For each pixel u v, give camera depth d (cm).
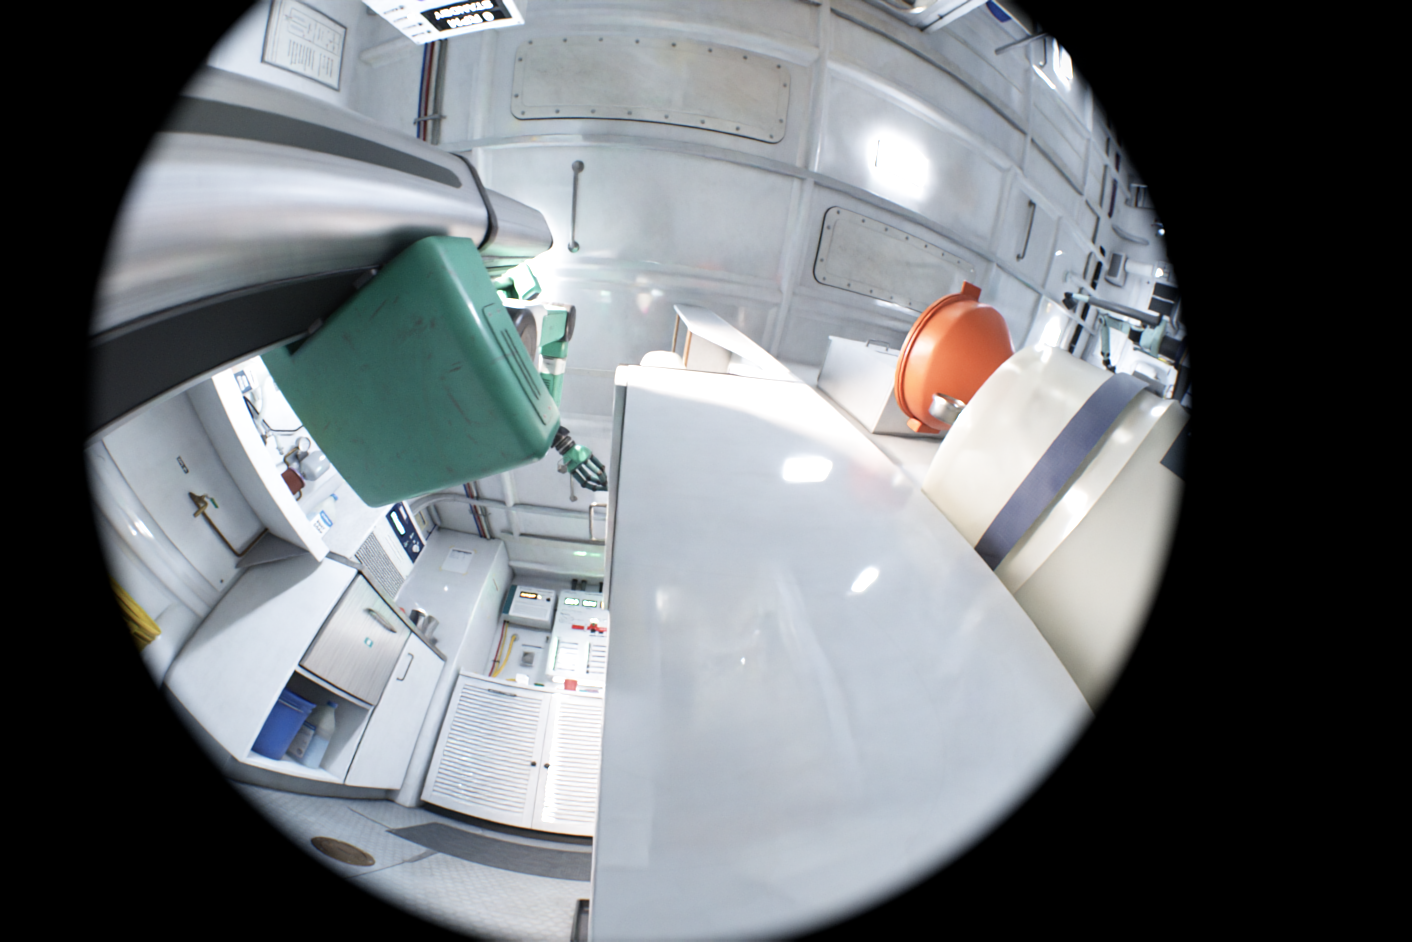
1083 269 101.4
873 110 90.9
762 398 46.1
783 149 106.8
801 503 25.1
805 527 22.4
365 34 65.0
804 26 74.5
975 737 6.4
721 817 6.5
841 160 105.9
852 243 123.1
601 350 156.2
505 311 24.4
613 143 106.0
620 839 5.8
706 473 28.3
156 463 34.3
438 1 35.8
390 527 120.9
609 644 13.9
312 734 47.8
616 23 80.0
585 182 117.6
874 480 28.5
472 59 85.1
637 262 134.9
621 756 8.9
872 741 8.3
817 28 73.3
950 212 108.9
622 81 93.7
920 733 7.8
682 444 32.5
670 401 41.9
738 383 51.0
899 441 82.1
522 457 24.0
